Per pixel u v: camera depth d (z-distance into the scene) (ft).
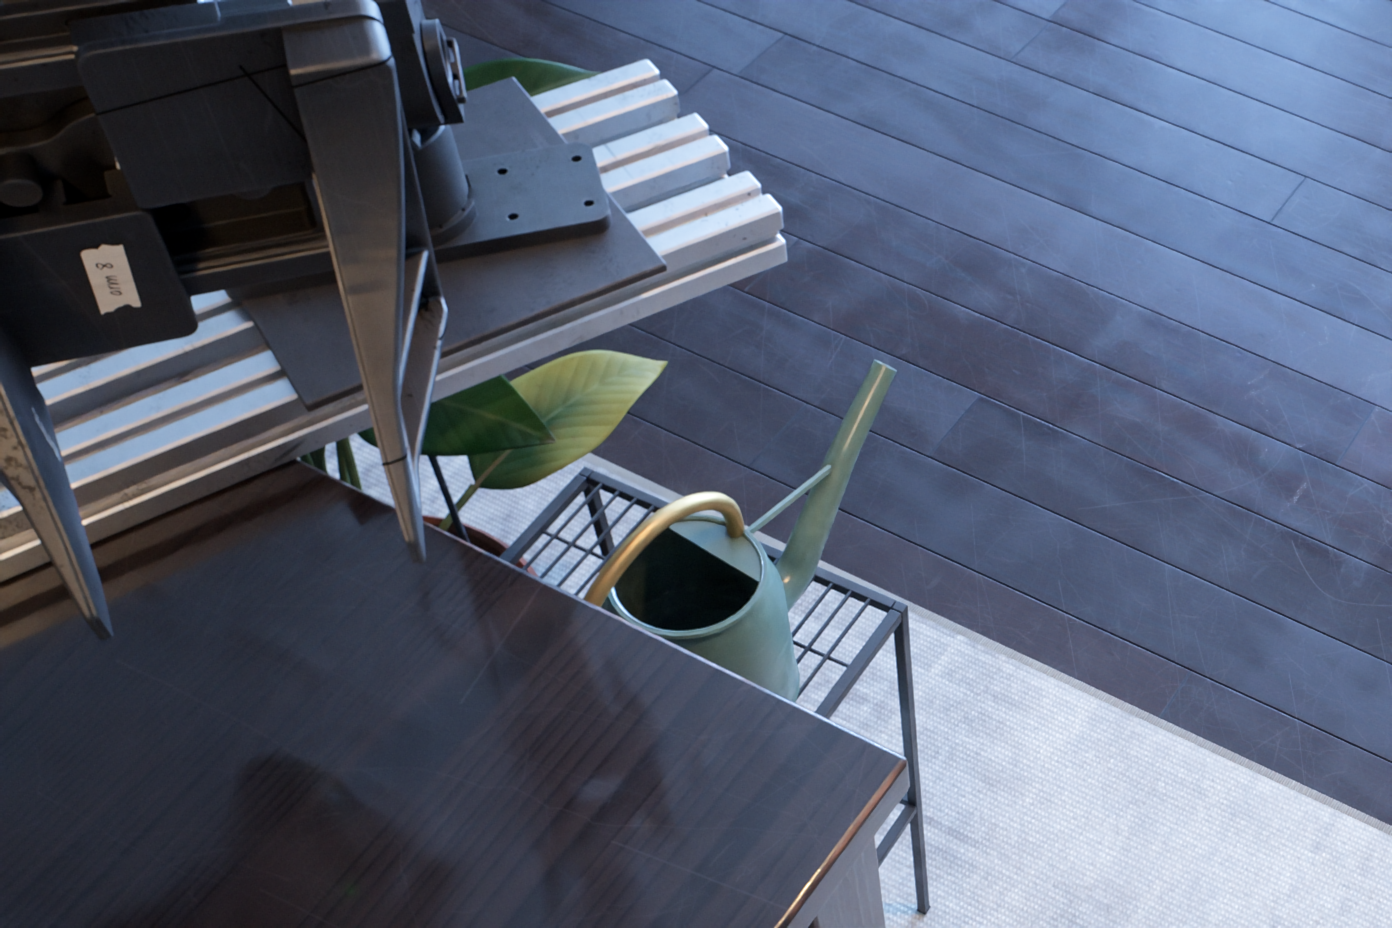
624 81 3.223
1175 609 6.527
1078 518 6.723
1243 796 6.078
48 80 1.099
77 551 1.217
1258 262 7.686
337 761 2.486
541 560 6.296
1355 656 6.502
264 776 2.457
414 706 2.554
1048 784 6.013
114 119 1.128
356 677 2.570
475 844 2.439
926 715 6.113
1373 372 7.373
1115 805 5.997
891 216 7.584
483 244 2.872
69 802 2.395
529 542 4.299
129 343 1.337
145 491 2.652
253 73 1.144
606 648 2.653
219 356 2.777
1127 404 7.097
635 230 2.965
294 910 2.347
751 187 3.092
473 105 3.108
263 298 2.780
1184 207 7.841
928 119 7.996
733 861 2.474
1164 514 6.785
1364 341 7.476
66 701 2.486
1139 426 7.035
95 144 1.197
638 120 3.212
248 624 2.600
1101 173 7.911
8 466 1.163
